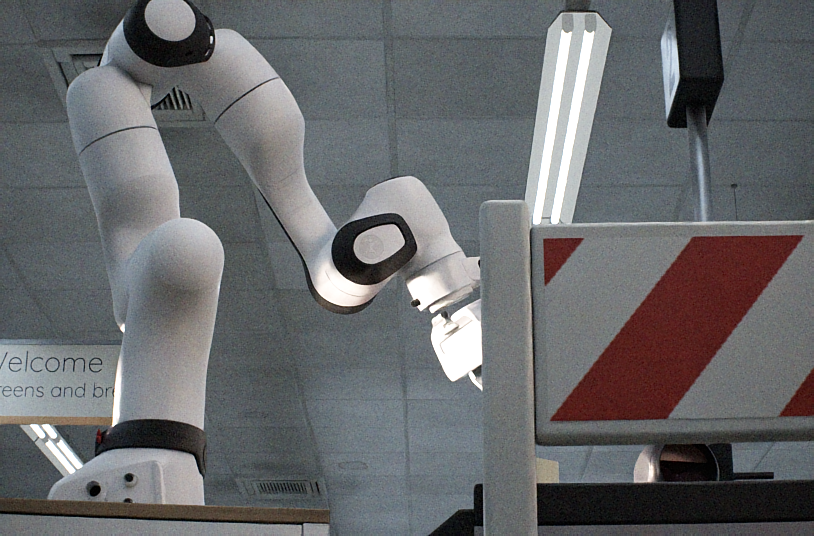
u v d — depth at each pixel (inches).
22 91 223.70
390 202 82.69
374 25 207.45
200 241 73.57
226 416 377.59
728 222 49.17
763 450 408.57
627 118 232.88
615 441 46.94
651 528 67.76
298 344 327.90
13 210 263.27
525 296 48.34
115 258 77.92
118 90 78.06
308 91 224.65
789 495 68.24
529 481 46.20
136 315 74.17
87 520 64.26
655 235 49.06
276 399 364.88
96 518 64.35
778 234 48.92
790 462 420.79
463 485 441.28
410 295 301.20
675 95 125.65
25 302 304.85
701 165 123.66
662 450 73.72
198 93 82.16
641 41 211.10
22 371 259.61
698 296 48.25
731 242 48.86
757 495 68.26
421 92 225.04
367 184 254.75
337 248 81.07
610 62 216.61
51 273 290.47
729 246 48.82
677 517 67.93
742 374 47.27
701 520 67.89
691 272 48.55
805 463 422.11
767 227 49.02
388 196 82.81
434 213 83.16
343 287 82.24
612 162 246.49
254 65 81.94
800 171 249.12
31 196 257.98
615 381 47.35
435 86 223.36
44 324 316.73
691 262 48.67
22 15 203.89
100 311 309.53
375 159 245.58
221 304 305.69
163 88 81.25
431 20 206.31
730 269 48.53
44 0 200.44
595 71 192.84
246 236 274.11
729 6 202.55
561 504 68.17
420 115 231.74
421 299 82.86
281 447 403.73
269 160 82.57
